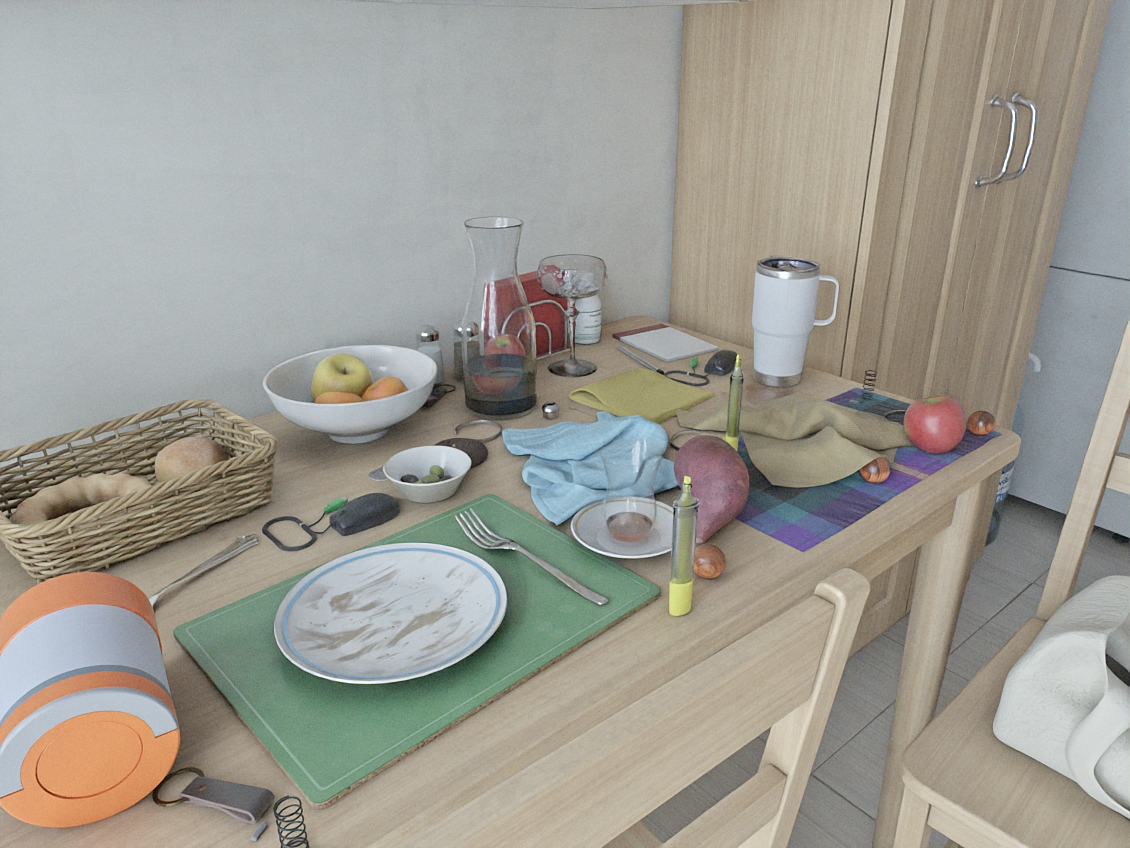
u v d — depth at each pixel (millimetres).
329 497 927
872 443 1006
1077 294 2125
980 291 1567
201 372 1086
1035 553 2188
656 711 464
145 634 595
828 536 851
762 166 1374
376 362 1146
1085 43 1531
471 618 708
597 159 1405
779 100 1318
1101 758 889
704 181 1473
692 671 493
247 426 927
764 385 1228
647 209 1516
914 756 968
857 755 1569
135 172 968
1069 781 937
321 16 1048
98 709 515
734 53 1358
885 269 1320
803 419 1042
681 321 1605
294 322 1147
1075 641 895
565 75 1311
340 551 829
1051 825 885
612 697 646
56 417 993
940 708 1679
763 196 1388
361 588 753
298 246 1118
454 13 1161
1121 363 1092
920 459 1008
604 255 1482
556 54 1289
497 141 1268
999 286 1617
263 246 1088
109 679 524
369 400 1039
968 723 1015
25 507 832
